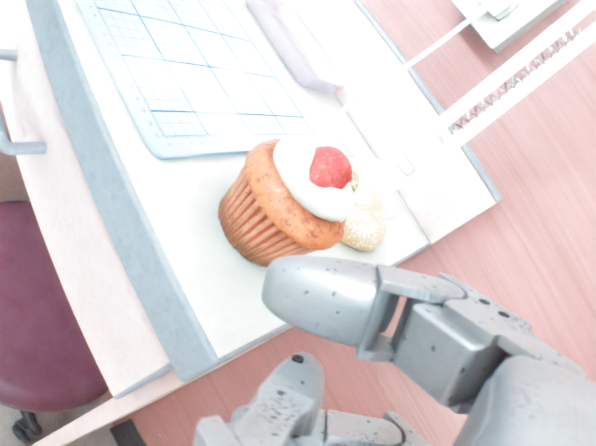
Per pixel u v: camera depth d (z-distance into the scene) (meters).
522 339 0.109
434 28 0.498
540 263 0.466
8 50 0.320
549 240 0.459
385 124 0.527
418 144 0.425
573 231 0.443
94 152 0.252
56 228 0.310
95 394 0.607
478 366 0.112
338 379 0.621
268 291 0.135
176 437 0.835
